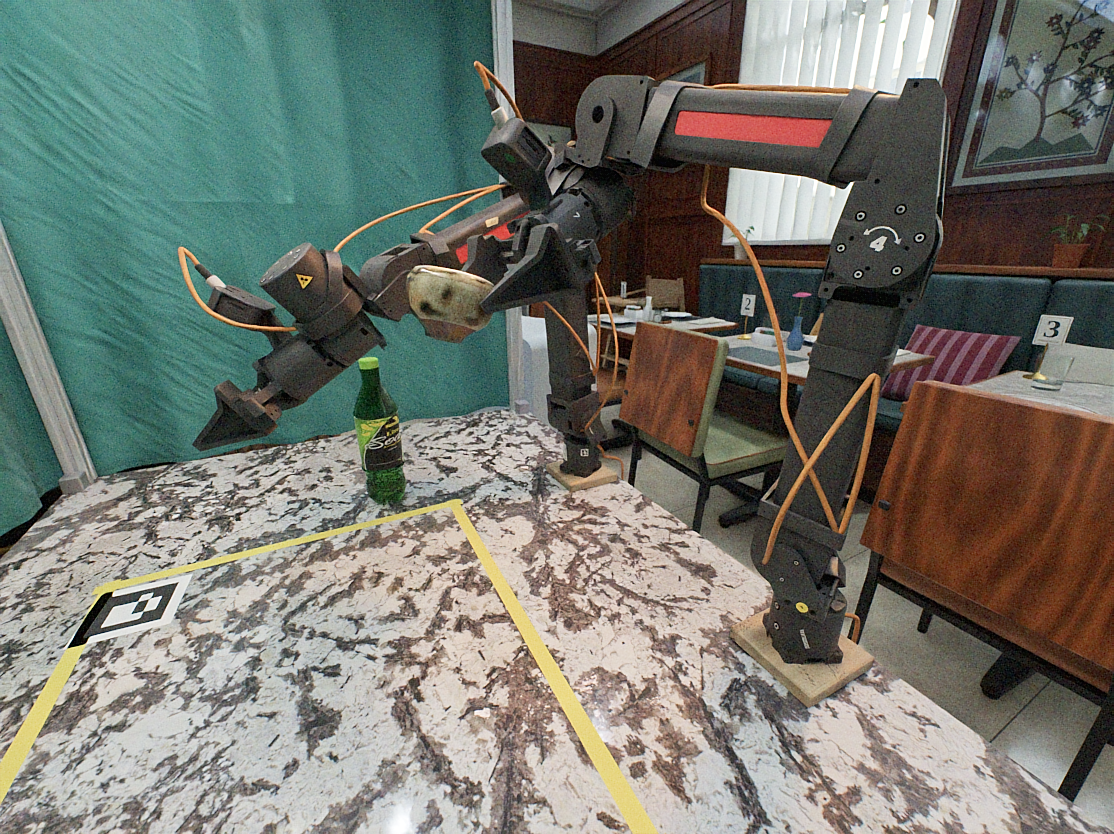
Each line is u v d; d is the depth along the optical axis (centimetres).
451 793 35.1
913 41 226.0
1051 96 183.1
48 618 52.1
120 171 75.2
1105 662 77.2
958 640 146.0
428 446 95.9
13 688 43.8
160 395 85.8
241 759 37.5
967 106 204.1
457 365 108.9
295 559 61.5
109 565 60.7
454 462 88.7
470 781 35.8
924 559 98.7
